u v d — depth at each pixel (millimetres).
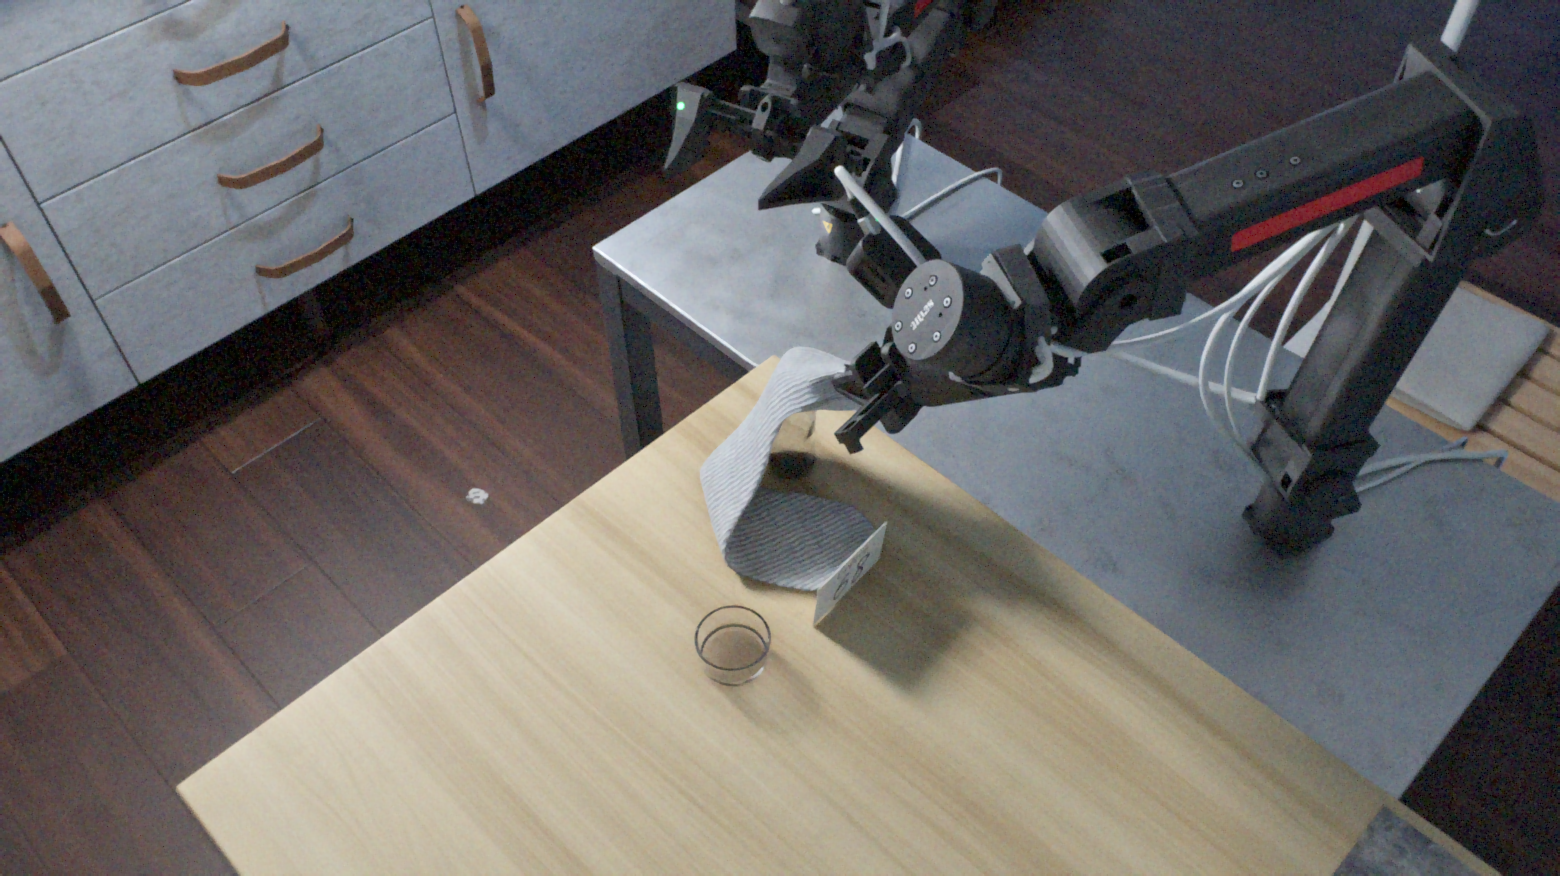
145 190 1732
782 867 851
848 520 1028
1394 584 1068
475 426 2060
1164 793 882
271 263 1942
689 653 957
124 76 1628
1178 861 851
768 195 987
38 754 1698
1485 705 1723
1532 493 1128
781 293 1301
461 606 985
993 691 934
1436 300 877
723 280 1314
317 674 1771
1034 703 927
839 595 979
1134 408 1197
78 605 1848
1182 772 892
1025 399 1205
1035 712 923
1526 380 1999
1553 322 2187
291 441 2044
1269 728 913
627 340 1419
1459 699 999
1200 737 909
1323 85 2633
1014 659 951
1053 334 811
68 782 1672
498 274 2291
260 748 910
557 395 2102
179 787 892
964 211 1380
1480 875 842
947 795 883
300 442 2042
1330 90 2622
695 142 1052
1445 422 1945
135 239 1760
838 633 967
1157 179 773
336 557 1898
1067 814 873
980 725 916
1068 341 772
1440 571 1076
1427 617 1047
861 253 831
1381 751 972
